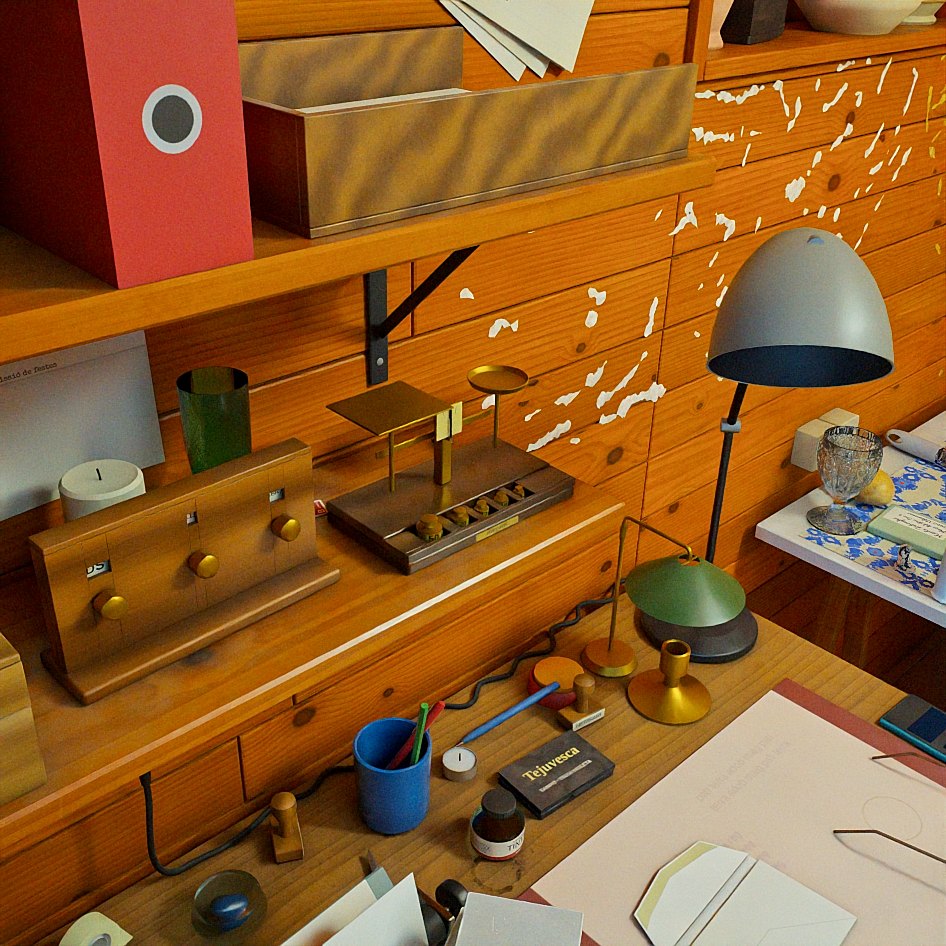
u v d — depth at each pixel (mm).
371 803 1074
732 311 896
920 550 1624
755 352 997
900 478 1837
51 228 542
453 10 933
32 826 647
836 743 1224
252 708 741
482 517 911
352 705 1197
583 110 696
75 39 457
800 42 1348
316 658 772
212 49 494
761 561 1810
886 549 1636
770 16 1333
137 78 475
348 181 587
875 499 1717
